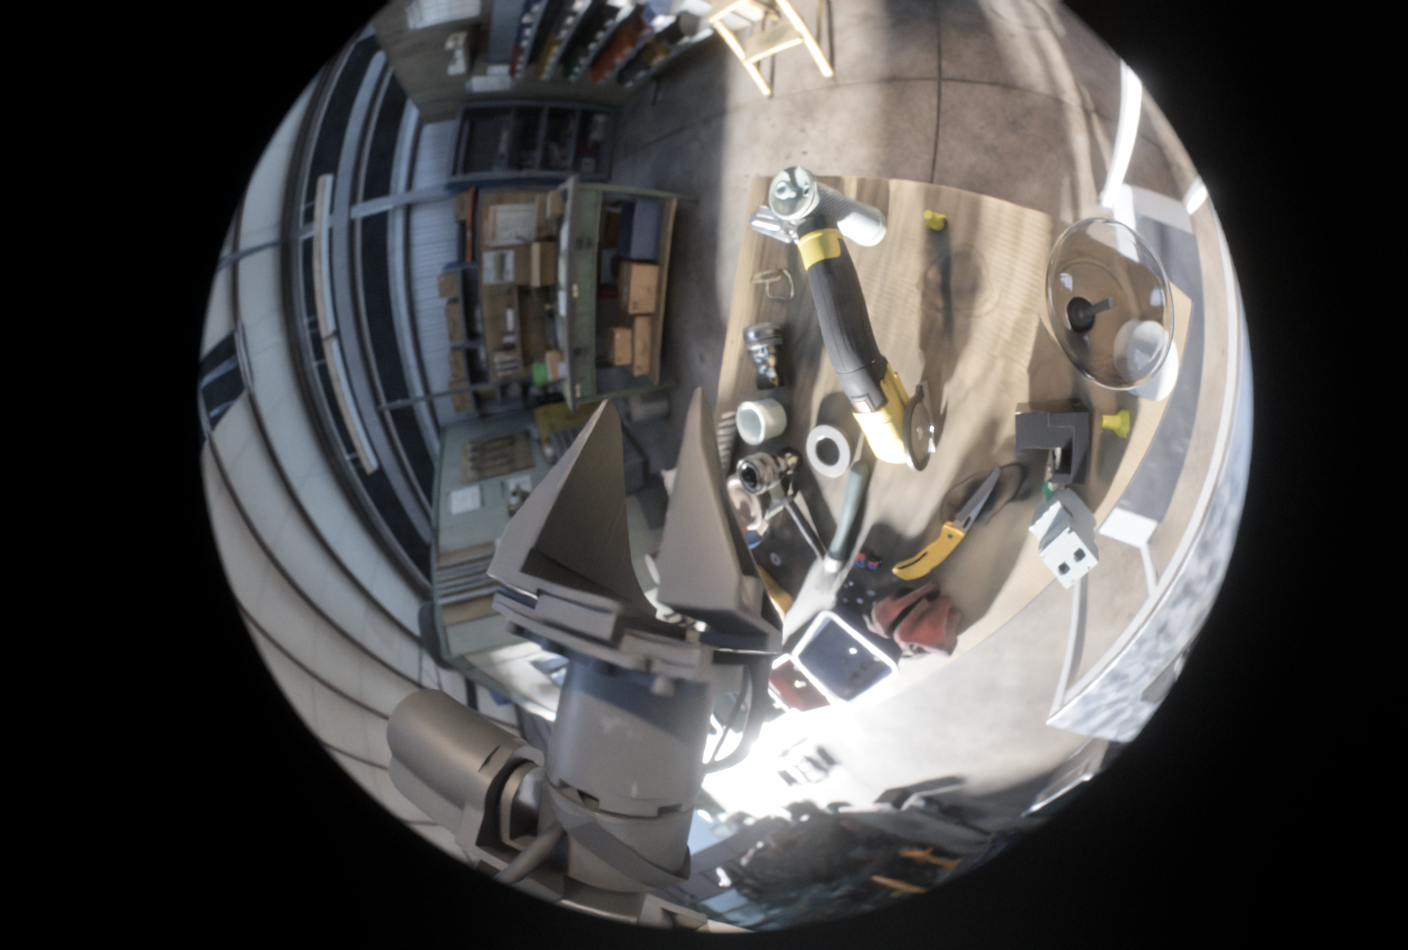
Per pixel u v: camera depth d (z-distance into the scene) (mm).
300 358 1611
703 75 1525
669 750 59
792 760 2363
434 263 2802
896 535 355
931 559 303
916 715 1097
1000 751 547
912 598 300
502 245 1801
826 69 868
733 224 1685
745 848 2844
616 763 50
